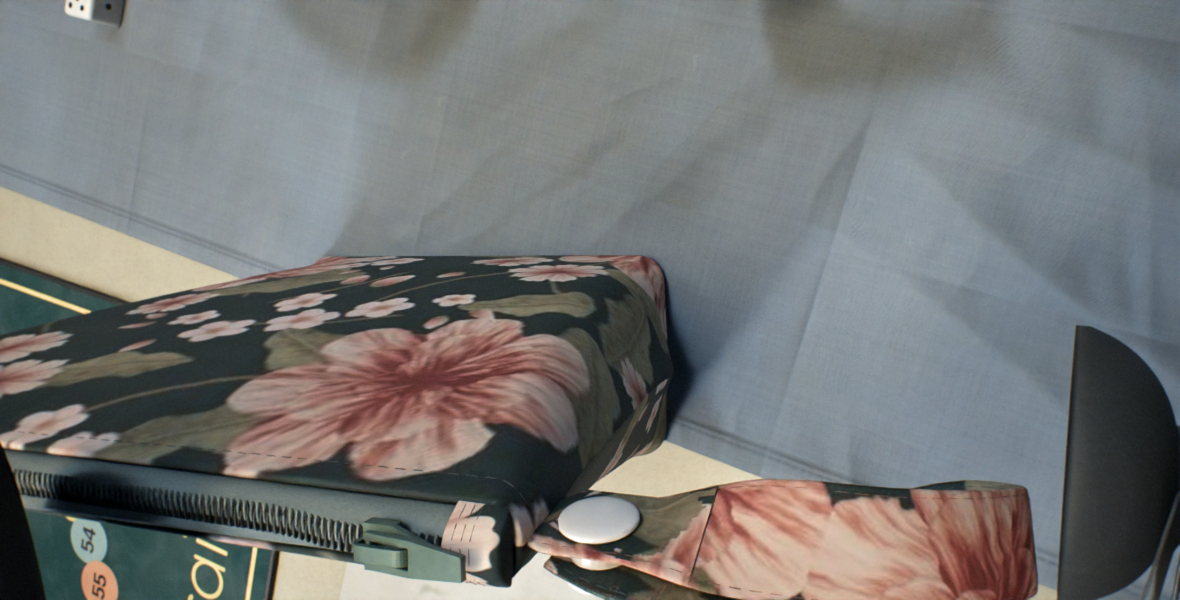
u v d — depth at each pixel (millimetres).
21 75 364
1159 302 214
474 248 287
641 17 259
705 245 257
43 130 361
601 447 150
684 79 256
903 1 231
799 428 251
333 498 112
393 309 195
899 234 236
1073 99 218
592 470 149
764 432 255
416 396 141
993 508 115
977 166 228
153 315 213
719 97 252
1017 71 222
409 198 296
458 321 183
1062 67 218
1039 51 220
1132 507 95
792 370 250
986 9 224
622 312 209
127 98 342
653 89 260
